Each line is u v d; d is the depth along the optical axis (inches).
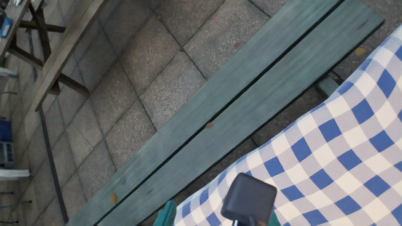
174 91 58.57
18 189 111.92
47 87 63.63
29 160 106.68
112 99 73.04
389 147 10.86
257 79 28.79
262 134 44.18
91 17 54.68
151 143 36.57
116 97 71.98
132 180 37.82
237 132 28.51
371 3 35.76
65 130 88.28
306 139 13.27
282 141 13.97
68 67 94.87
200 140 31.42
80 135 81.10
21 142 116.74
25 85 125.79
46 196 91.17
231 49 50.80
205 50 54.83
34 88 69.97
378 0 35.08
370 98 11.42
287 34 26.64
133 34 71.91
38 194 96.11
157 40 65.03
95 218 42.19
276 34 27.42
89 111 79.91
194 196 17.43
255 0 49.07
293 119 41.33
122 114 69.06
